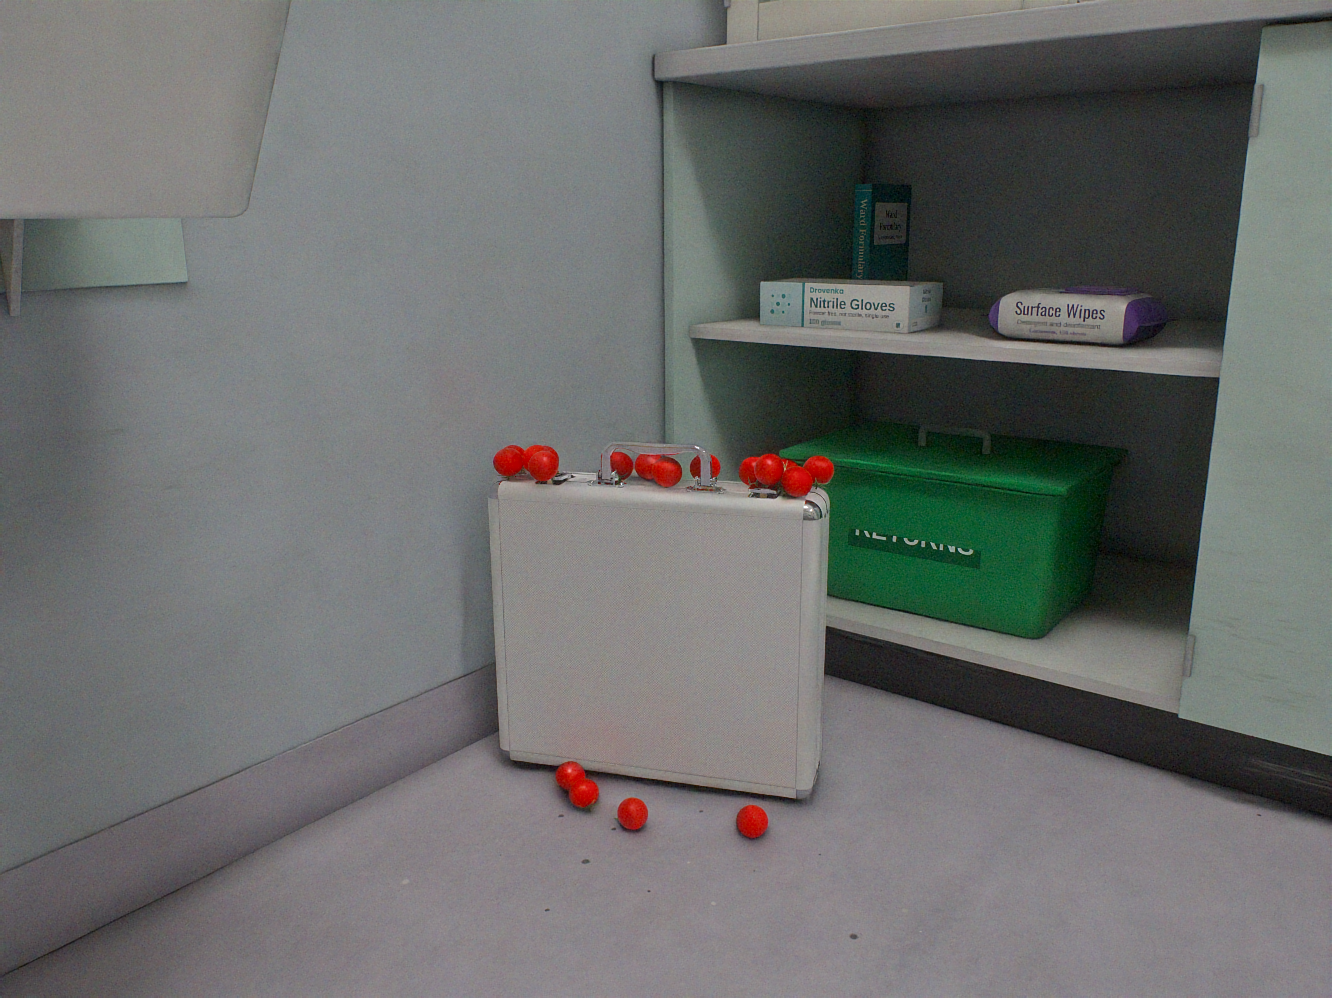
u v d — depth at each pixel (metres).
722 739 1.299
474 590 1.424
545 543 1.300
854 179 1.989
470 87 1.295
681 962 1.030
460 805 1.307
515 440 1.442
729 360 1.763
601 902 1.121
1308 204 1.107
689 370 1.682
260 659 1.187
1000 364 1.932
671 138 1.569
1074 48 1.265
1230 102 1.634
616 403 1.593
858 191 1.789
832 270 1.976
